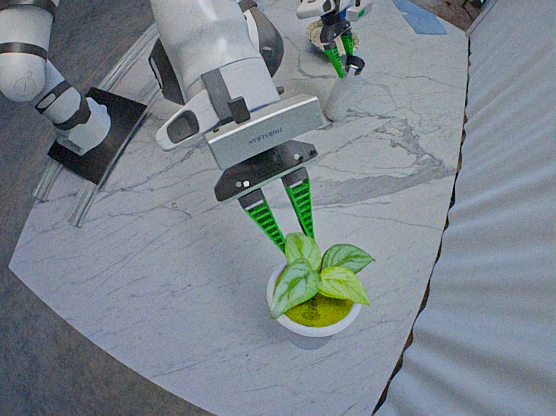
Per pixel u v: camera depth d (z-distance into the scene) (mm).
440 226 699
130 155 697
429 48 863
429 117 780
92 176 631
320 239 674
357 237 680
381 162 730
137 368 574
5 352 1132
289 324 275
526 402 237
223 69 192
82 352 1204
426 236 691
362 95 779
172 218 665
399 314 641
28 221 634
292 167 263
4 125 1490
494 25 708
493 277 431
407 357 593
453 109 798
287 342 615
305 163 275
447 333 491
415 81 812
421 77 819
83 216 640
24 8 255
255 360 601
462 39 905
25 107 1533
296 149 258
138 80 756
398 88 797
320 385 593
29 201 1374
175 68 226
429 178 730
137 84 752
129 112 677
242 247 660
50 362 1163
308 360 607
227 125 180
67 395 1127
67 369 1168
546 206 349
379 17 884
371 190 710
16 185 1391
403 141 751
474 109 749
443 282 600
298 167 274
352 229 684
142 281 626
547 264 309
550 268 300
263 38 276
